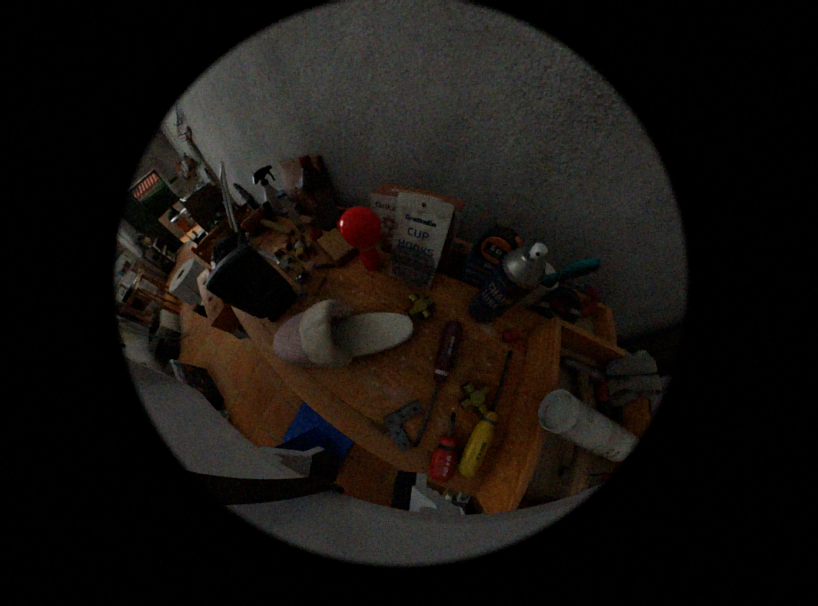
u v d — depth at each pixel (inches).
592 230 7.45
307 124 11.71
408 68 5.68
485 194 11.02
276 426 27.55
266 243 16.51
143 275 31.26
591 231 7.55
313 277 12.97
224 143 19.13
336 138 12.32
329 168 16.29
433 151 10.19
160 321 31.68
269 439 25.09
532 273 5.25
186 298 17.36
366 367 8.94
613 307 9.72
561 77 2.67
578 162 5.43
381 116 9.27
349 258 13.44
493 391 7.59
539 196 8.66
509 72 3.89
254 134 14.82
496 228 8.52
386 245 13.73
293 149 15.30
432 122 8.35
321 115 10.49
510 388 7.52
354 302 11.48
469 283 12.14
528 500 3.13
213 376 32.62
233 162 24.33
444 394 7.84
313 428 27.33
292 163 16.93
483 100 5.86
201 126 15.81
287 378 8.38
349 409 7.52
